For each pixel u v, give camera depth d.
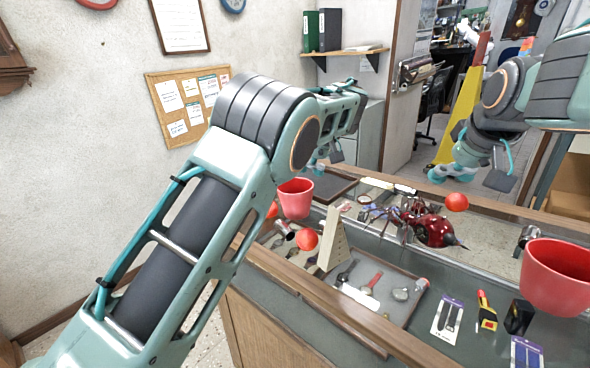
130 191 1.719
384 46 2.275
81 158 1.492
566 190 1.877
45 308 1.567
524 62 0.307
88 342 0.205
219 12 1.851
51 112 1.361
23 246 1.422
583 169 1.788
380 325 0.489
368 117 2.275
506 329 0.470
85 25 1.372
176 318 0.209
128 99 1.580
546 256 0.528
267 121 0.235
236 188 0.236
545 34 5.198
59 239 1.521
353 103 0.420
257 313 0.837
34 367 0.220
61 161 1.435
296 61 2.519
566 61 0.245
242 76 0.261
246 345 1.046
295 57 2.496
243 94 0.247
